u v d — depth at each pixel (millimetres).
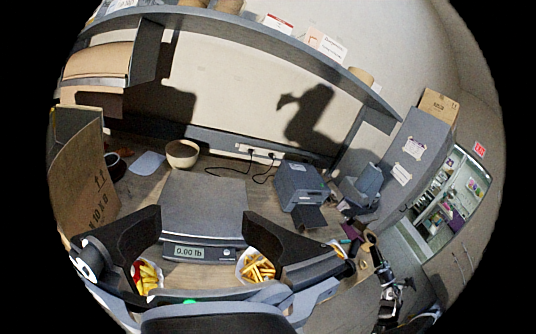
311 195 606
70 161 90
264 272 357
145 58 319
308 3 465
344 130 941
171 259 276
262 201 646
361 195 898
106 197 236
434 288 833
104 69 222
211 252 339
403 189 986
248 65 595
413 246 1842
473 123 933
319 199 642
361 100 729
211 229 385
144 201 390
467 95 977
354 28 564
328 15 512
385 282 279
